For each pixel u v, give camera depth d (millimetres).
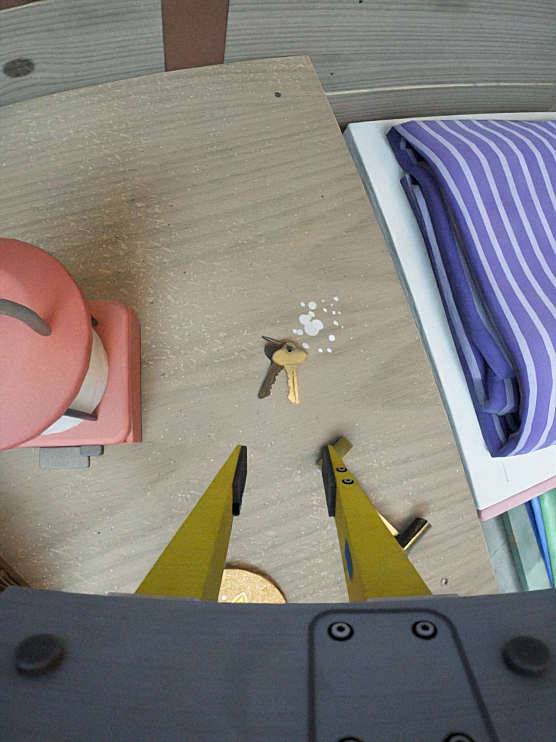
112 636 56
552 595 63
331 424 374
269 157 408
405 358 396
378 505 369
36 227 358
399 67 511
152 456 344
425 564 367
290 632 58
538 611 60
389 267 409
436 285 541
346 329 391
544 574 1123
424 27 448
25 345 174
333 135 425
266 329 378
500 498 507
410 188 533
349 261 403
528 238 482
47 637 52
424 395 393
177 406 354
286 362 371
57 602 61
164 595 87
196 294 373
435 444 387
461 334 500
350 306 396
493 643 54
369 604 64
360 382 385
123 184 378
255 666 52
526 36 493
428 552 369
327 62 473
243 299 379
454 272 497
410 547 348
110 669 50
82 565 320
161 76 405
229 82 416
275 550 348
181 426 352
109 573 322
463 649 54
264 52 432
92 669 50
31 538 316
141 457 342
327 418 374
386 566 97
